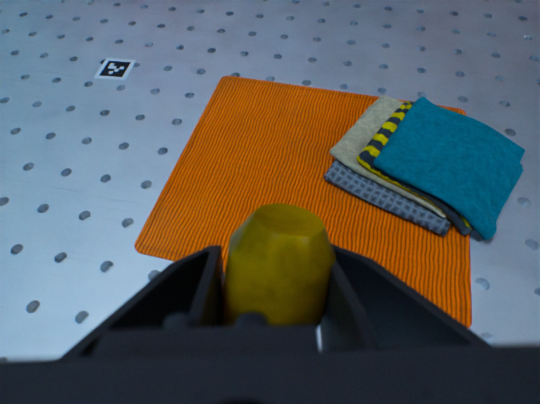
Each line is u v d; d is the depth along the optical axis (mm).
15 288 363
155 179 431
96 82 534
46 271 372
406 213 379
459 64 526
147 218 399
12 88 533
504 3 607
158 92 526
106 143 466
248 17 612
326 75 523
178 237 385
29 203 419
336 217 391
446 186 366
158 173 436
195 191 417
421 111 423
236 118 478
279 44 568
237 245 86
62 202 418
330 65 535
